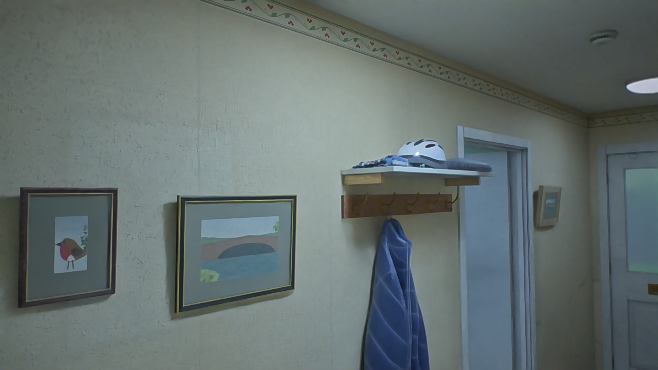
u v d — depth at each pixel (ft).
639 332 12.370
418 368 5.892
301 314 5.151
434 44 6.953
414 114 6.877
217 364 4.370
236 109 4.604
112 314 3.698
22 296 3.209
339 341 5.580
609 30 6.444
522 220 9.872
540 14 5.858
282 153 5.017
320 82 5.468
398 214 6.422
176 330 4.084
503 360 10.029
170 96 4.104
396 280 5.648
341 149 5.700
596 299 13.068
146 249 3.911
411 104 6.827
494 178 10.190
